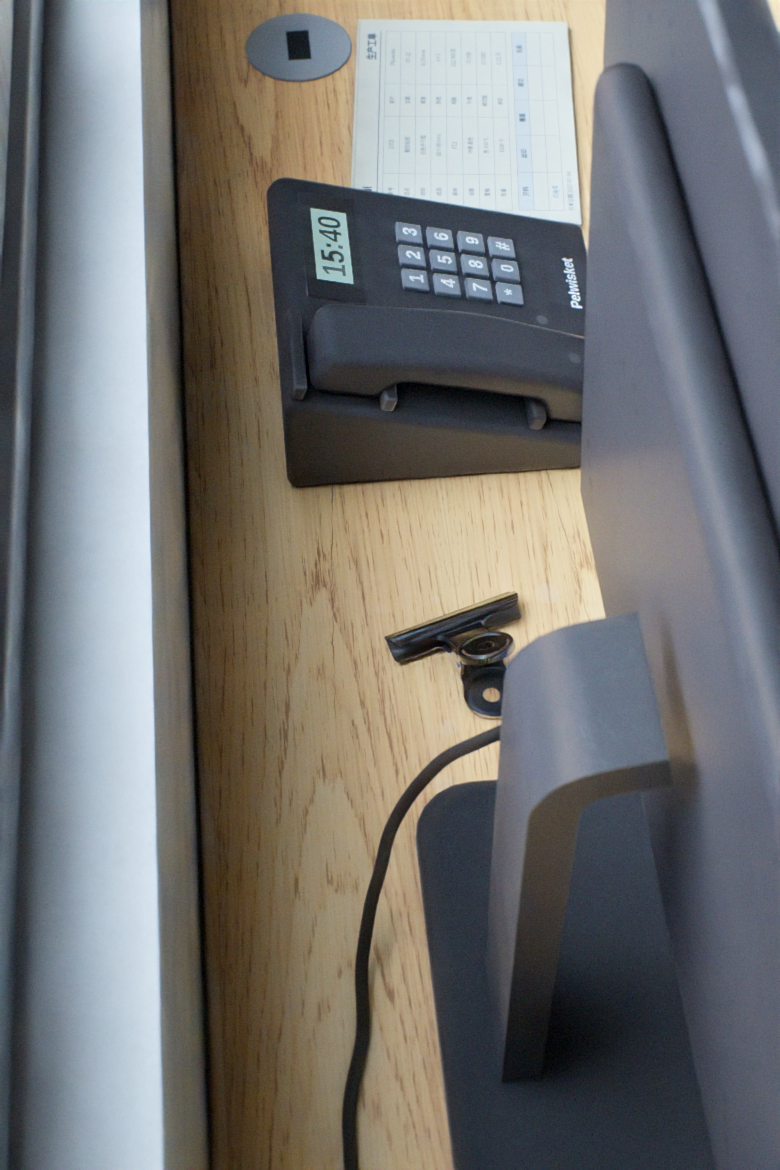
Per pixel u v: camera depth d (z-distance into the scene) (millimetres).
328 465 1022
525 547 1015
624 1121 809
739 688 510
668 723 654
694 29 573
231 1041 843
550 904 671
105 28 938
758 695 499
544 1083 819
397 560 1009
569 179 1188
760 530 530
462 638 953
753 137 521
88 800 669
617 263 649
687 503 560
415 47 1269
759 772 494
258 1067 836
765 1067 537
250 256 1152
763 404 536
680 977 700
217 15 1298
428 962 867
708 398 560
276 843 904
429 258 1081
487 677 961
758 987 534
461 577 1002
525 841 627
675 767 649
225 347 1105
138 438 773
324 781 926
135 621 717
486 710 949
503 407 1023
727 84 538
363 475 1032
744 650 509
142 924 640
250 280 1139
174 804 770
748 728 503
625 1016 838
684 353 573
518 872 660
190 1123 726
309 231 1064
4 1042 597
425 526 1023
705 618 551
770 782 487
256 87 1250
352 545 1015
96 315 816
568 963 854
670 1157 800
